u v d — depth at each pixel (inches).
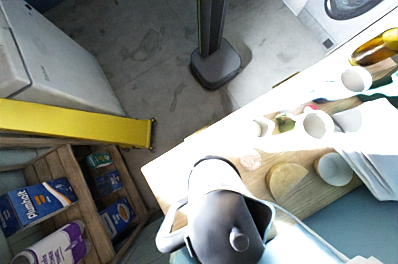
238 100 52.08
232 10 57.82
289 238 12.82
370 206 11.54
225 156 15.27
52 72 29.41
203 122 51.89
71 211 28.98
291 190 14.28
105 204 44.88
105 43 60.25
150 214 44.54
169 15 59.82
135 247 30.51
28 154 34.19
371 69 15.43
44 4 62.58
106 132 29.10
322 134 11.97
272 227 13.92
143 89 55.72
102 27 61.59
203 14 29.24
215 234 6.30
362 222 10.80
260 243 6.27
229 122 15.78
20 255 19.86
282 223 13.91
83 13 63.51
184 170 15.39
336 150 14.50
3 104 14.85
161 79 55.75
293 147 14.87
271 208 6.69
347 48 15.98
